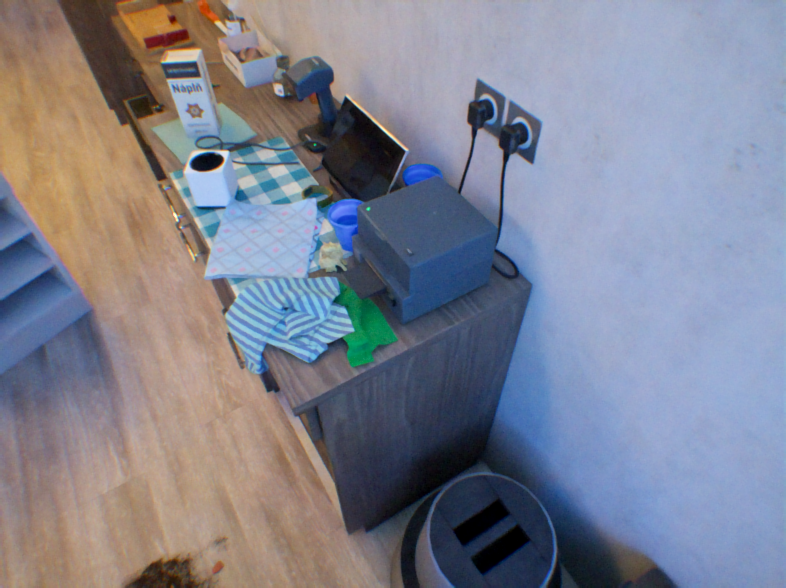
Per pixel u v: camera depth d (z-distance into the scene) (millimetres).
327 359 871
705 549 862
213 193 1087
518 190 905
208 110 1251
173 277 2092
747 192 564
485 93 876
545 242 899
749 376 655
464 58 886
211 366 1814
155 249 2198
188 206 1132
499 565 1028
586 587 1317
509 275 981
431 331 906
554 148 789
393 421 1046
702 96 564
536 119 797
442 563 1032
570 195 800
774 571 751
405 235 861
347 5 1165
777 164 527
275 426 1664
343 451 1014
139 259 2161
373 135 1055
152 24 1848
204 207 1115
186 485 1543
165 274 2103
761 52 499
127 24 1825
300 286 948
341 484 1118
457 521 1083
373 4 1068
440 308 939
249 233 1067
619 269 774
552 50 716
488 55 832
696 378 731
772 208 548
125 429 1663
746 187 563
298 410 825
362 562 1402
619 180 707
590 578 1276
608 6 617
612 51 637
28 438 1647
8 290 1672
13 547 1437
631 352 824
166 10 1928
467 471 1561
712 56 539
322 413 872
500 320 1000
